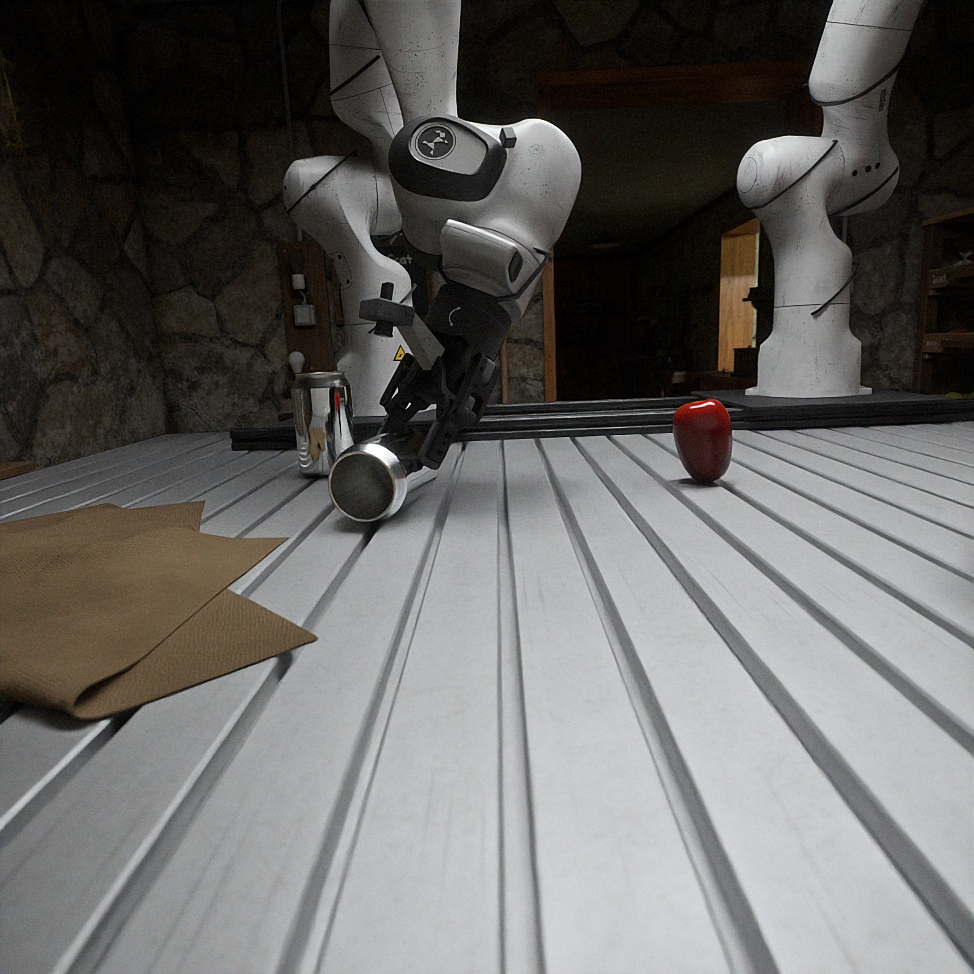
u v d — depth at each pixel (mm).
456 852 184
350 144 2392
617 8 2282
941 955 146
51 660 296
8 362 1775
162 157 2416
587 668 284
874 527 468
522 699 263
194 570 429
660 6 2279
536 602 358
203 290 2513
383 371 1005
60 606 375
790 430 950
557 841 186
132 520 567
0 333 1749
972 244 2417
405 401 658
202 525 551
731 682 267
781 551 423
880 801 196
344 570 441
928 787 200
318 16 2307
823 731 231
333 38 868
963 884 165
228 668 295
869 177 959
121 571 433
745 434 913
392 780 216
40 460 1886
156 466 860
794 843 181
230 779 219
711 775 211
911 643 292
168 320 2535
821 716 240
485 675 282
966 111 2324
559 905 165
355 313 996
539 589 377
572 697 261
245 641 322
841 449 769
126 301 2340
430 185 591
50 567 436
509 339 2528
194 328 2539
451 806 202
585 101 2495
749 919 160
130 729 251
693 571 394
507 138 586
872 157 942
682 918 159
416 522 531
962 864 171
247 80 2353
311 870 180
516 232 588
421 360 598
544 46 2312
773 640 302
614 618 345
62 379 1993
